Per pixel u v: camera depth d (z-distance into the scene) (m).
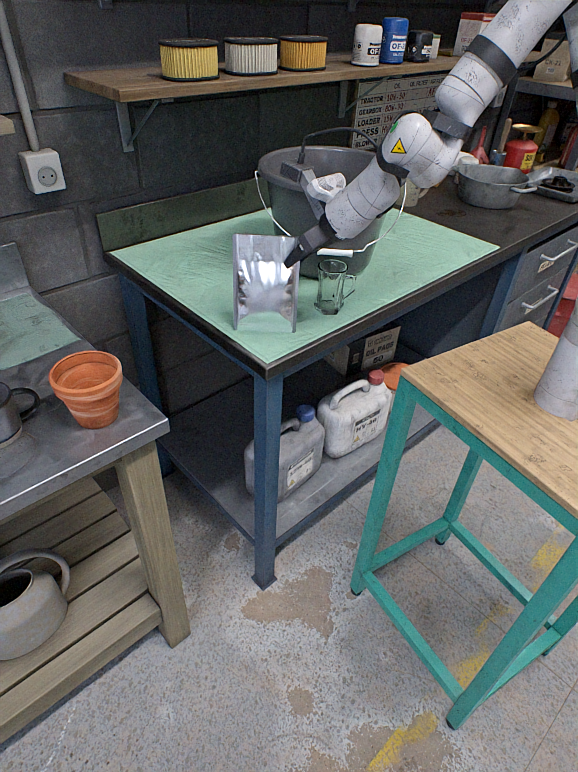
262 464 1.173
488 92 0.662
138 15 1.097
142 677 1.319
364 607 1.493
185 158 1.345
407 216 1.591
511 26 0.625
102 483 1.747
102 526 1.396
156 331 1.573
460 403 0.906
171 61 0.994
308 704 1.286
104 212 1.246
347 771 1.180
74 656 1.128
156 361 1.635
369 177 0.748
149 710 1.260
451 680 1.218
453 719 1.227
